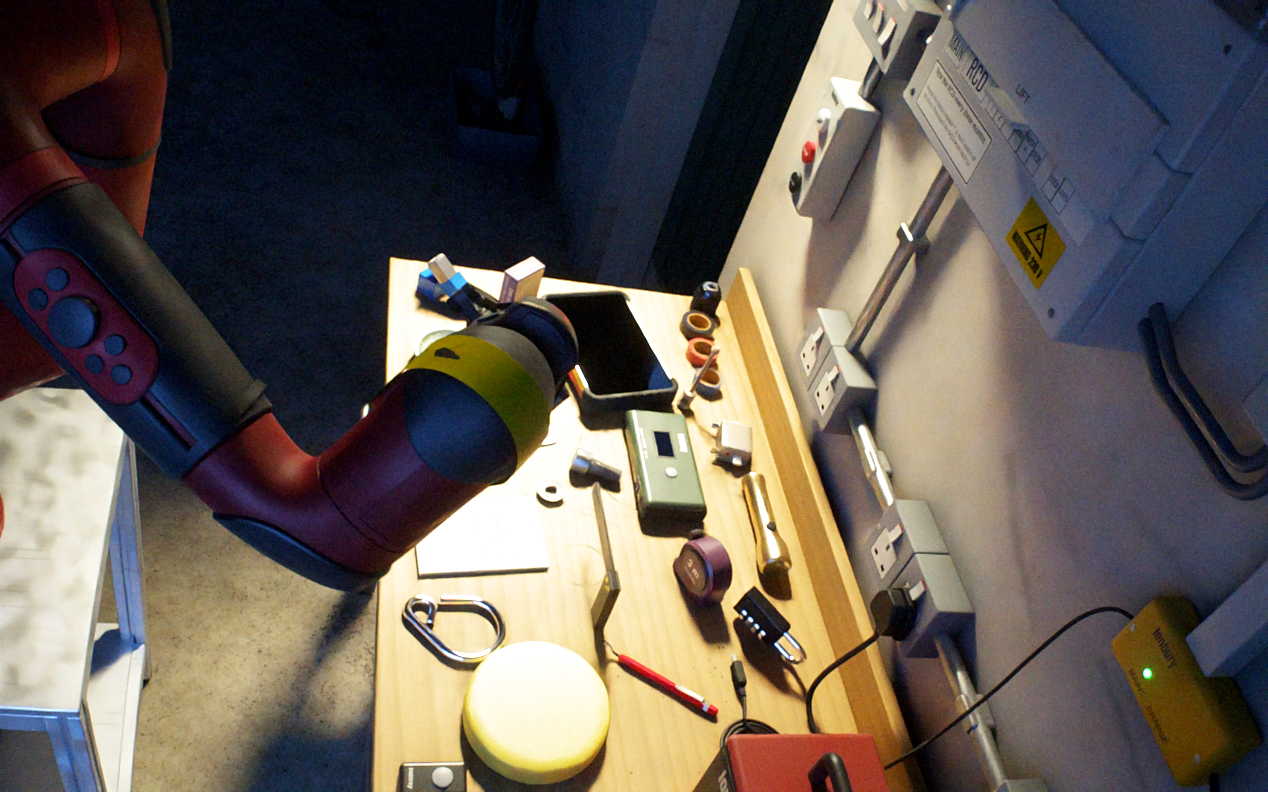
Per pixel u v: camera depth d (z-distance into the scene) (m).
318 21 3.563
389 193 2.998
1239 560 0.768
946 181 1.155
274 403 2.336
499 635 1.143
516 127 3.437
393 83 3.418
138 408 0.636
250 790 1.735
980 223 0.947
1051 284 0.847
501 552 1.225
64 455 1.285
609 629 1.200
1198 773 0.741
